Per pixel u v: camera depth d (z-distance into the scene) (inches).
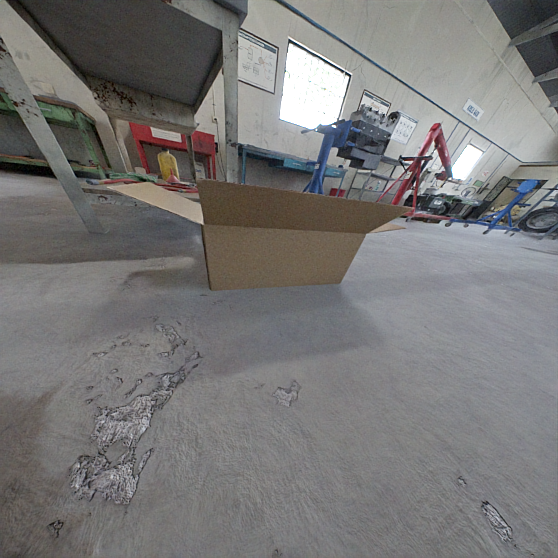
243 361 11.43
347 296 20.55
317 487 6.98
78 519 5.69
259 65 98.66
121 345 11.31
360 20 102.99
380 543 6.03
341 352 13.12
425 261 38.18
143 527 5.72
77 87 81.03
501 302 24.61
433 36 122.12
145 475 6.68
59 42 29.62
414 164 105.64
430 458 8.25
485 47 140.54
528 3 124.27
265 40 93.43
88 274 17.73
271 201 11.12
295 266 18.78
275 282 19.59
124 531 5.61
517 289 30.11
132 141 98.69
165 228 34.86
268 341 13.15
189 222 41.53
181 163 113.29
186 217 12.75
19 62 72.15
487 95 170.37
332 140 65.64
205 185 9.12
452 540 6.28
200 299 16.51
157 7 20.51
